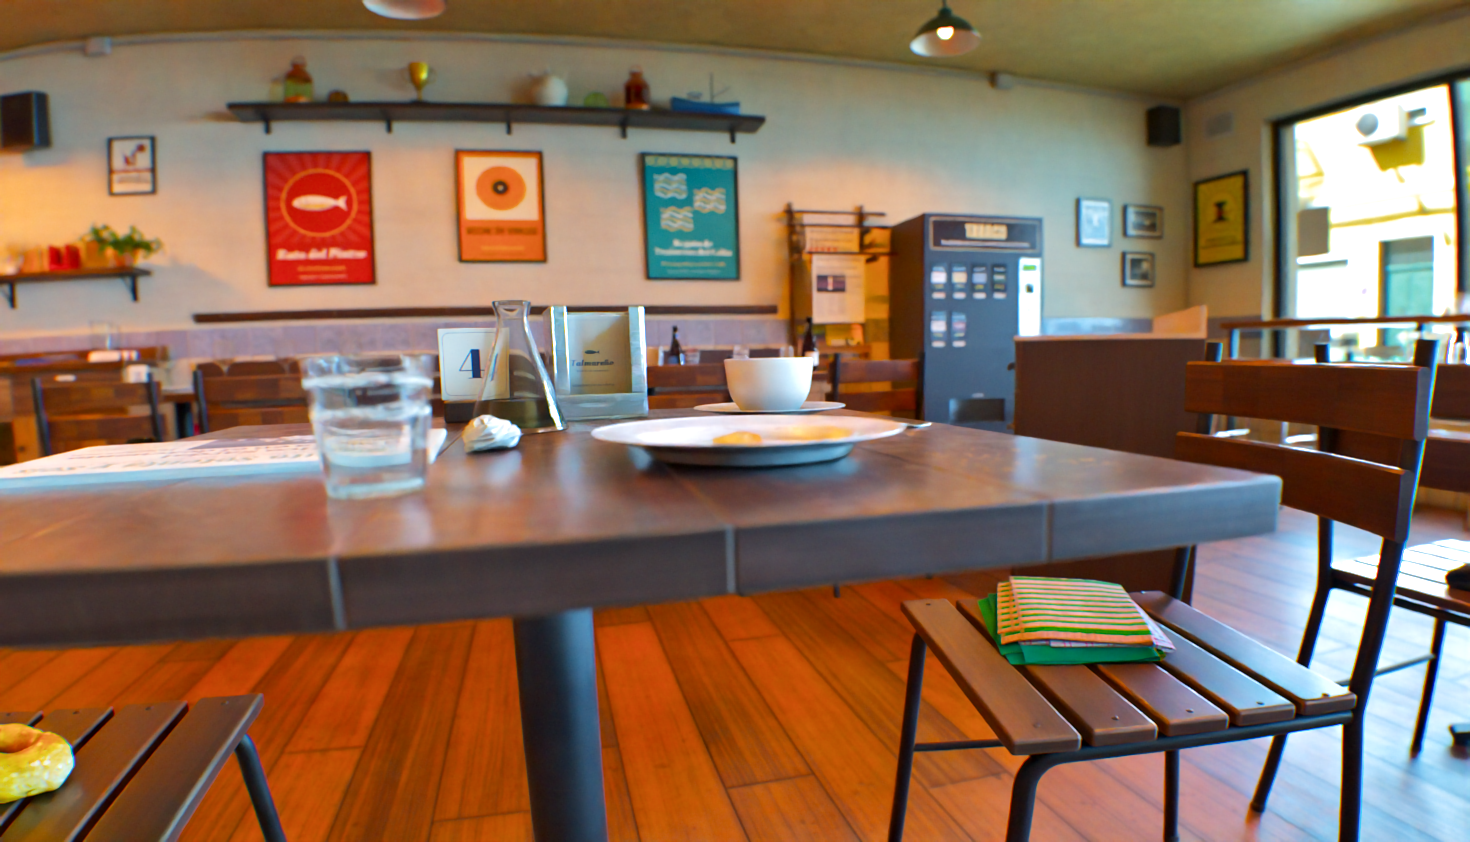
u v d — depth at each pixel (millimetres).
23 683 1668
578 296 3872
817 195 4138
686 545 288
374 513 326
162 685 1721
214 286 3420
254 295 3474
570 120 3689
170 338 3392
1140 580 2096
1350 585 1086
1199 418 1004
